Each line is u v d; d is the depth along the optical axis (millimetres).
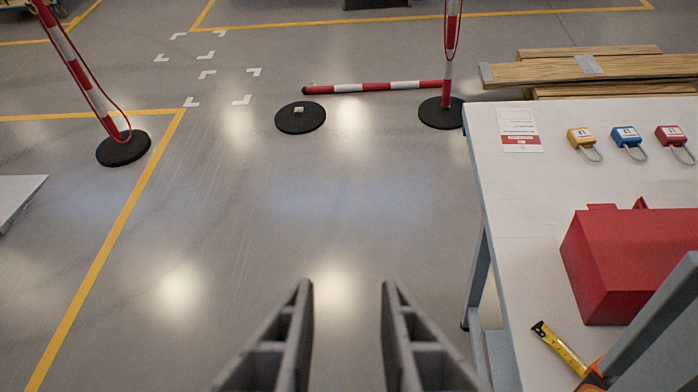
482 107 941
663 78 2190
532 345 570
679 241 555
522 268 653
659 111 886
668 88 2172
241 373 86
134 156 2313
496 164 814
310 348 115
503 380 1201
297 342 93
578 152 820
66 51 1957
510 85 2263
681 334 236
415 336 107
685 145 792
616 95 2164
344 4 3357
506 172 798
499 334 1295
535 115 908
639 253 548
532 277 641
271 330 100
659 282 517
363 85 2587
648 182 753
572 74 2228
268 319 101
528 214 725
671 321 308
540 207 733
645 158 776
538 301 613
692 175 756
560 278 636
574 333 576
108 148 2322
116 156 2297
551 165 801
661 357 254
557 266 650
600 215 595
